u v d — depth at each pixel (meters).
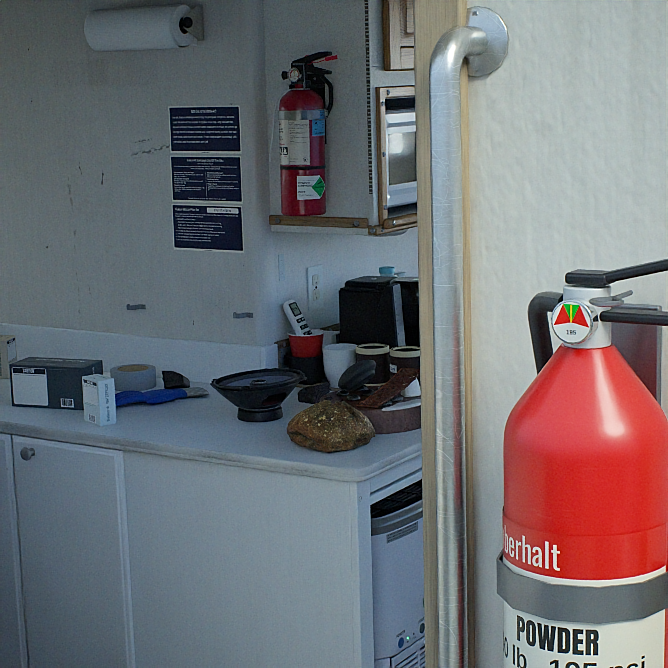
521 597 1.131
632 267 1.098
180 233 3.848
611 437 1.089
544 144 1.218
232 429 3.360
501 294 1.261
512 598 1.138
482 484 1.300
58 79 3.984
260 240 3.737
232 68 3.682
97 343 4.041
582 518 1.096
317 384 3.595
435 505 1.312
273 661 3.207
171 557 3.313
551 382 1.120
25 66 4.038
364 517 3.054
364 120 3.566
